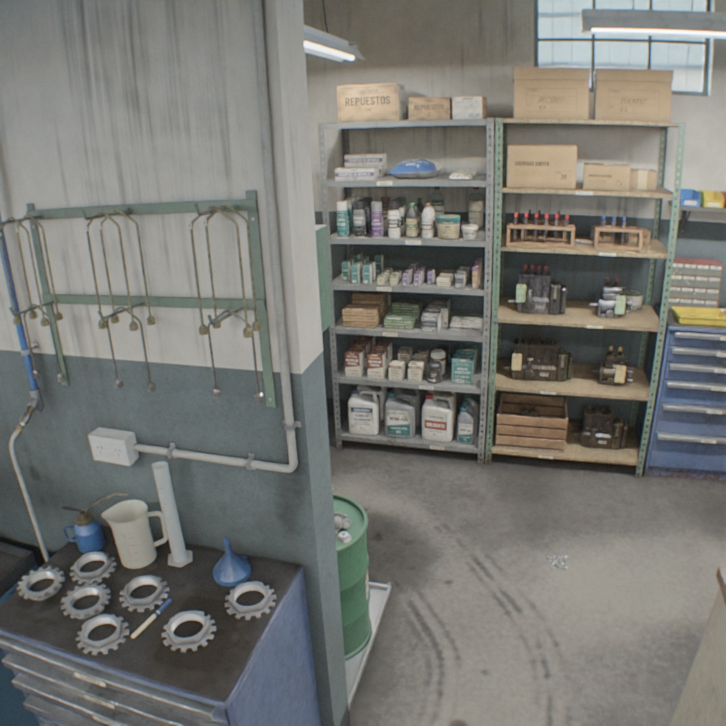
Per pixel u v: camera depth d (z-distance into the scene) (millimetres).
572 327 3695
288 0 1151
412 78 3416
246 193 1257
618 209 3360
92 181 1356
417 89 3432
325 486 1611
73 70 1264
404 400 3820
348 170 3308
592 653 2280
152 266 1394
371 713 2099
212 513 1630
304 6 3418
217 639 1345
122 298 1440
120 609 1435
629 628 2381
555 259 3574
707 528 2940
